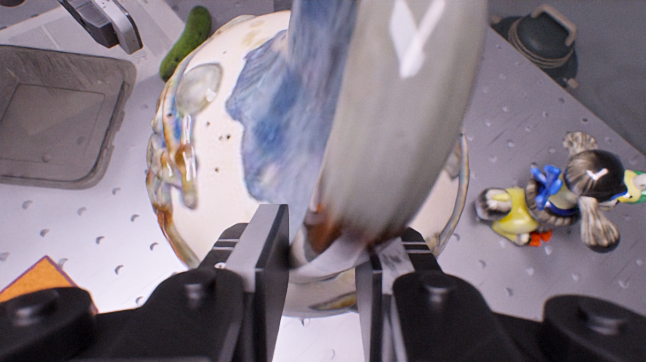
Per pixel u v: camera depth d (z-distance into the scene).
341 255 0.056
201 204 0.149
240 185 0.143
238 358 0.054
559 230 0.607
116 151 0.582
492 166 0.641
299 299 0.158
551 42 1.255
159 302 0.050
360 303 0.083
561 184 0.464
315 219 0.052
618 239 0.453
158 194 0.165
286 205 0.092
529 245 0.582
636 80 1.374
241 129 0.142
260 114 0.137
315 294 0.156
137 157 0.581
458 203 0.178
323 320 0.516
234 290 0.053
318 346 0.503
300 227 0.066
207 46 0.177
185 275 0.054
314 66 0.107
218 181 0.145
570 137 0.506
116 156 0.579
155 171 0.167
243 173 0.142
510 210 0.543
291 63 0.117
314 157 0.133
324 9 0.089
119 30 0.153
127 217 0.544
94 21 0.152
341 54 0.098
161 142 0.165
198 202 0.150
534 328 0.054
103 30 0.154
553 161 0.658
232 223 0.146
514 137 0.670
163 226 0.166
